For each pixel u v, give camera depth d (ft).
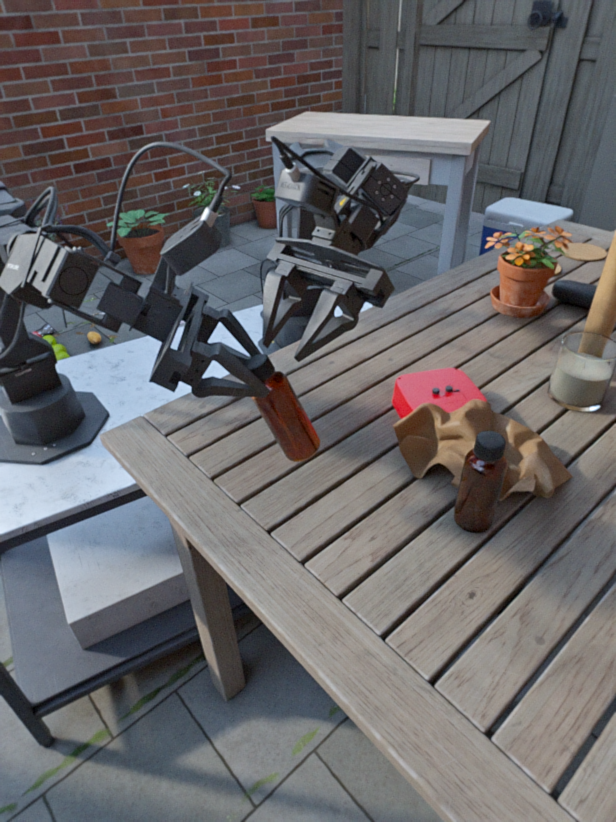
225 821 3.408
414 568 1.967
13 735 3.838
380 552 2.026
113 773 3.634
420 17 11.023
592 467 2.348
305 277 2.027
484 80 10.459
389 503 2.216
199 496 2.273
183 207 11.008
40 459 3.061
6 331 2.844
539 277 3.229
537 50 9.500
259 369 1.829
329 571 1.966
